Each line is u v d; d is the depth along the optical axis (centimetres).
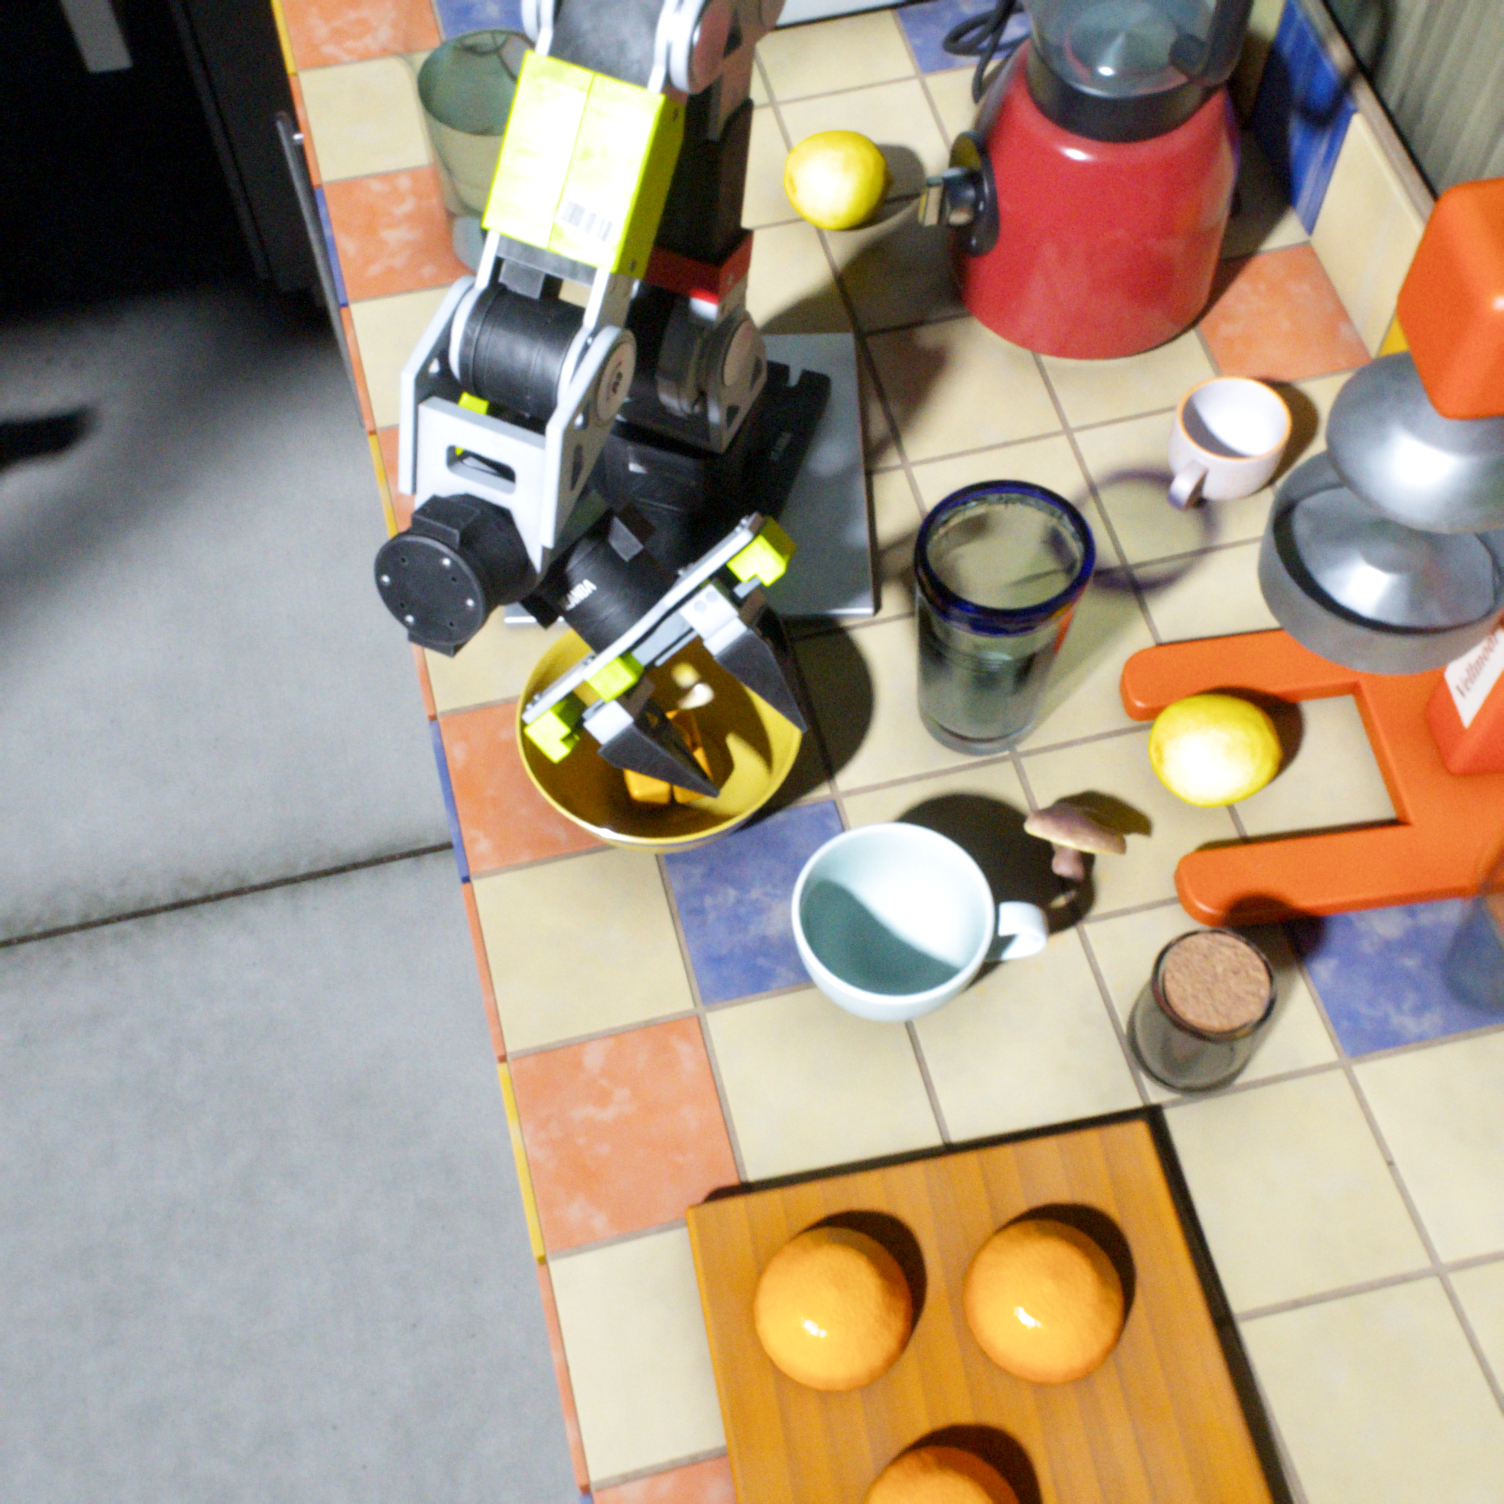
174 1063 196.9
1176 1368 91.2
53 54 269.1
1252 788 104.8
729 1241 94.1
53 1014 199.7
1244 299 126.5
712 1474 90.7
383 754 214.7
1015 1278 90.0
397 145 133.9
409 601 90.5
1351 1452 91.2
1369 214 120.3
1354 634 87.5
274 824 210.4
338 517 231.0
